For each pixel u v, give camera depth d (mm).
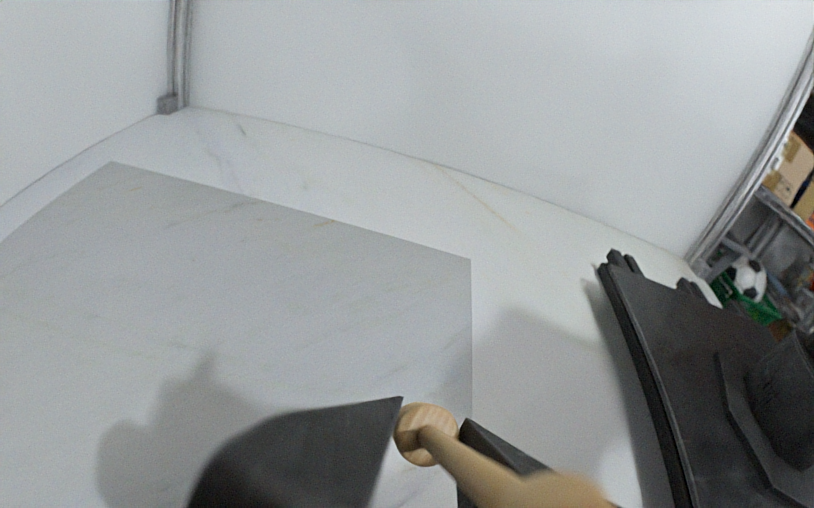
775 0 265
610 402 268
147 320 208
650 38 374
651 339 275
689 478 171
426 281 325
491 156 530
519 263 394
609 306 380
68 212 252
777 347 226
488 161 536
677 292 364
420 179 489
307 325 251
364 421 67
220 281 257
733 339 324
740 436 200
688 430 202
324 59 460
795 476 165
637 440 241
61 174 289
